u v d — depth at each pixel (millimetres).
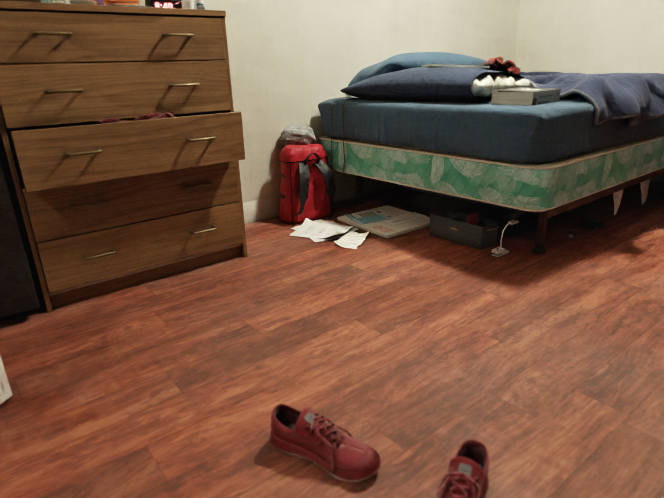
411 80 2182
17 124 1510
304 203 2530
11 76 1469
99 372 1360
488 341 1446
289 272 1985
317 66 2672
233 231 2084
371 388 1253
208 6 2227
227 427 1133
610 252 2078
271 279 1925
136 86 1694
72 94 1581
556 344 1419
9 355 1458
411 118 2145
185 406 1209
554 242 2214
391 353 1402
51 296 1734
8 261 1567
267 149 2613
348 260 2088
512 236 2308
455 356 1378
